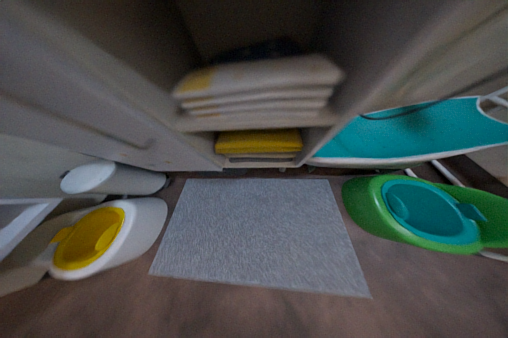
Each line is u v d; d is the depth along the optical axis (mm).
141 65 136
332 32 167
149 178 477
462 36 230
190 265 365
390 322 273
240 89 125
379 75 101
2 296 371
